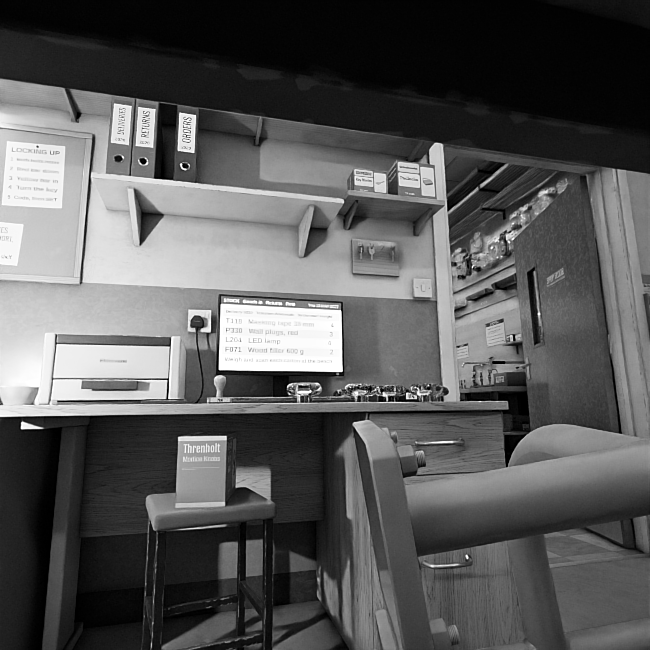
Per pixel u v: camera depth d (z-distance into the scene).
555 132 0.135
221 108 0.123
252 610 1.647
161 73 0.110
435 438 1.254
